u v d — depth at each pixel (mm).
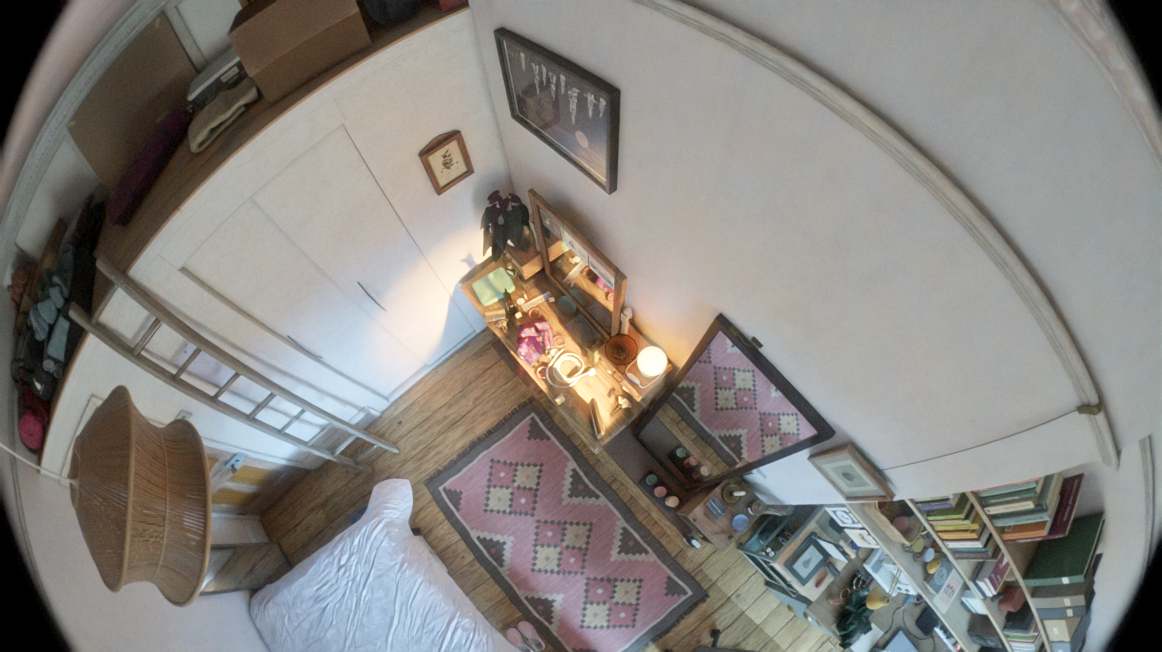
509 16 1072
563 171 1566
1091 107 143
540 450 2741
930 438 772
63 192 718
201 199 951
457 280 2450
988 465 613
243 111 1054
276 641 1562
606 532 2511
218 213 1044
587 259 1695
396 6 1078
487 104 1634
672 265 1378
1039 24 151
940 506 930
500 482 2658
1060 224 288
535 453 2734
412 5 1118
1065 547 475
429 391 2928
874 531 1288
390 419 2846
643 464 2691
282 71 969
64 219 803
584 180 1479
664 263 1415
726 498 2063
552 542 2492
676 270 1378
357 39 1068
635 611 2283
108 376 885
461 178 1834
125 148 996
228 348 1444
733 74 670
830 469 1259
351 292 1883
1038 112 240
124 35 579
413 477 2676
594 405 1975
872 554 1677
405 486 2438
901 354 742
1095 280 251
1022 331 431
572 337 2282
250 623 1578
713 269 1192
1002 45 231
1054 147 242
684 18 634
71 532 533
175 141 1030
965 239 471
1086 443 321
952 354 609
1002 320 466
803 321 986
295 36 878
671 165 1028
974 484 677
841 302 827
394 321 2302
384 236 1798
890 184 549
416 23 1169
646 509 2569
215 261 1184
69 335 652
